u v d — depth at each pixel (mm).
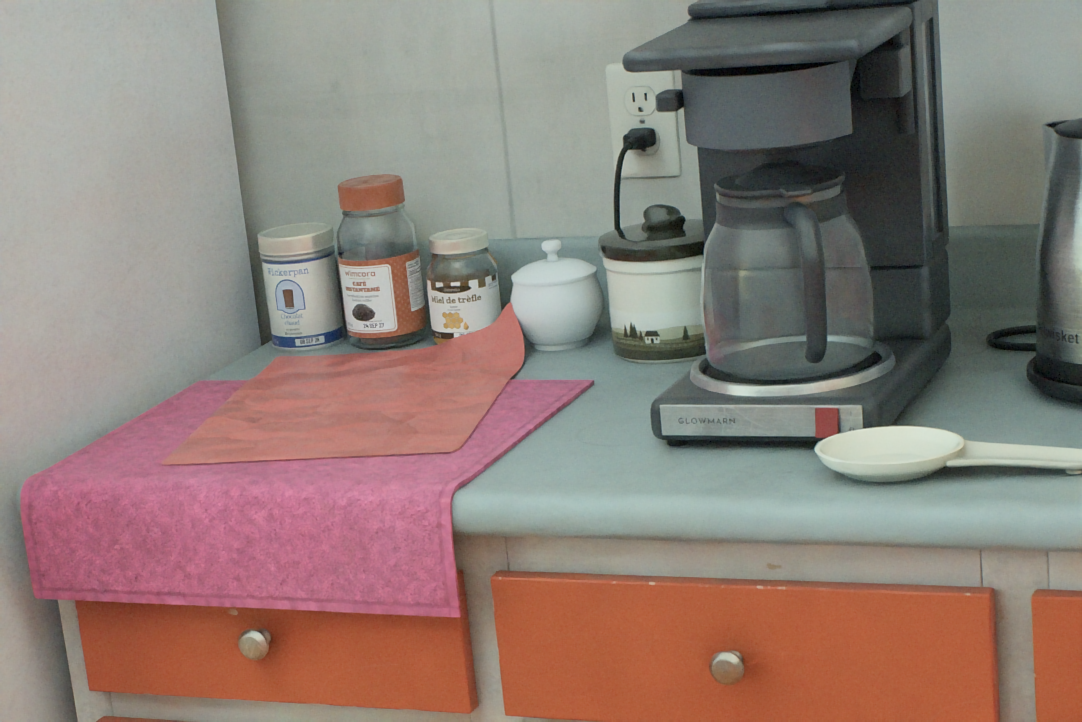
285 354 2631
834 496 1964
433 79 2610
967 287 2430
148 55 2507
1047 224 2111
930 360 2202
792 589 2006
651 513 2014
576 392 2335
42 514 2256
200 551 2197
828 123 2042
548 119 2572
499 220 2631
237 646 2247
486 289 2550
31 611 2346
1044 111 2365
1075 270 2084
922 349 2191
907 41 2114
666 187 2543
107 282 2450
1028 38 2349
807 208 2037
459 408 2325
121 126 2465
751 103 2035
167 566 2216
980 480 1962
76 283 2400
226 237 2659
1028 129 2376
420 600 2120
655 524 2014
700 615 2047
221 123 2643
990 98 2381
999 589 1954
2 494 2298
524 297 2494
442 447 2204
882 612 1980
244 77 2700
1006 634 1964
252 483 2174
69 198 2385
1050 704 1947
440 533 2092
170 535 2205
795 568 2020
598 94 2541
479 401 2337
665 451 2136
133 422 2423
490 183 2621
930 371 2203
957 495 1933
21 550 2329
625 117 2531
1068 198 2082
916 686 1988
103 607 2294
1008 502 1902
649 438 2179
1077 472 1949
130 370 2493
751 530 1981
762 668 2039
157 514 2205
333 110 2669
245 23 2679
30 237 2327
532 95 2571
